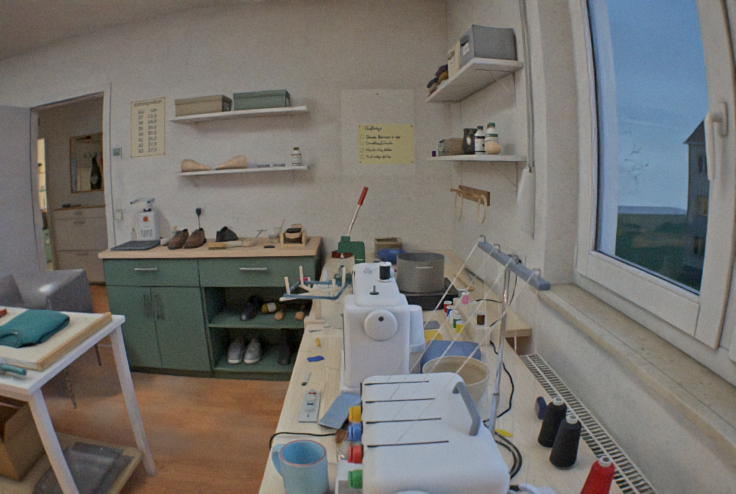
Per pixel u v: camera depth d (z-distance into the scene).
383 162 2.897
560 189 1.401
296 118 2.839
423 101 2.829
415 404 0.541
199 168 2.758
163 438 2.003
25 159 2.750
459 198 2.732
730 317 0.656
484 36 1.522
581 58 1.226
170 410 2.291
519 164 1.651
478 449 0.434
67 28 2.461
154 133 2.833
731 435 0.481
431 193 2.937
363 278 1.145
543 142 1.399
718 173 0.674
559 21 1.296
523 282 1.646
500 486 0.396
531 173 1.489
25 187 2.776
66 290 2.269
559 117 1.358
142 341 2.627
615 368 0.946
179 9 2.627
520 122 1.603
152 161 2.869
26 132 2.726
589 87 1.212
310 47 2.754
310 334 1.549
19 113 2.605
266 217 2.951
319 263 2.881
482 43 1.528
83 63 2.716
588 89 1.216
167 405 2.343
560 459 0.737
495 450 0.439
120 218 2.923
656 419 0.742
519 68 1.534
